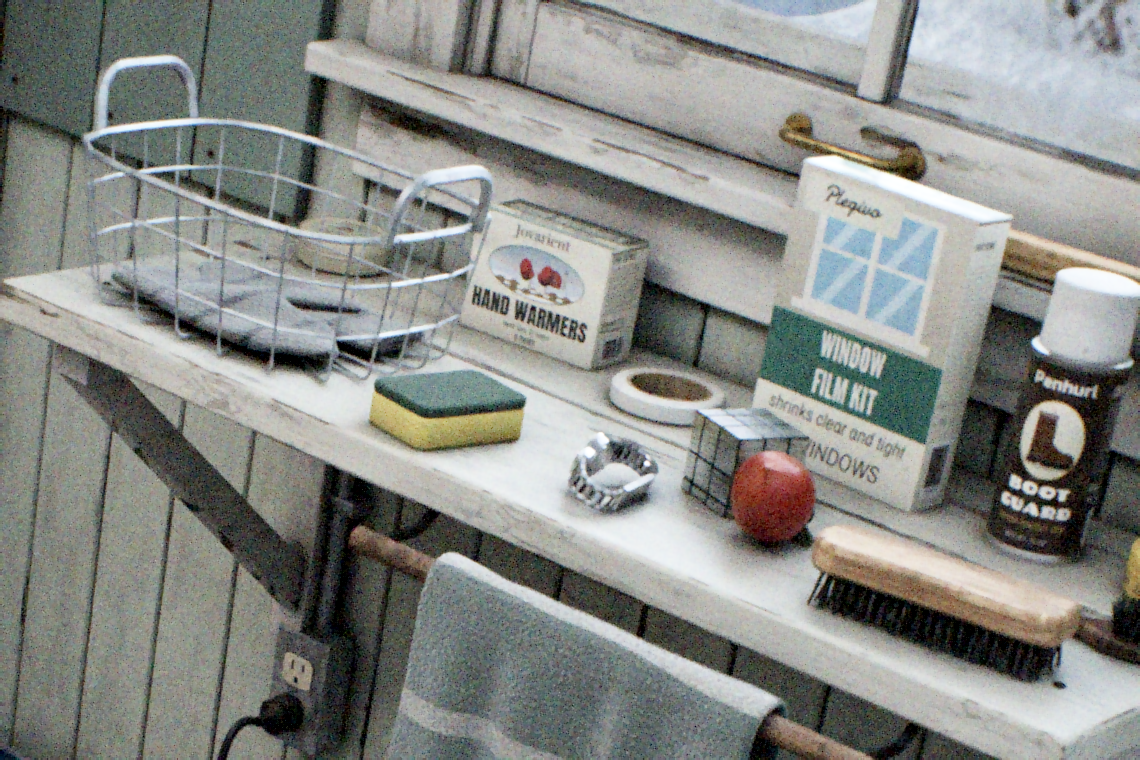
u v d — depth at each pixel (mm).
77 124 2681
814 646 1841
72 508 2834
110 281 2297
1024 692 1796
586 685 1896
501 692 1944
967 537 2037
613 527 1956
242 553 2521
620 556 1925
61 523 2849
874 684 1818
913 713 1804
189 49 2568
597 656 1880
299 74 2491
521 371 2236
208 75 2560
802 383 2107
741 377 2289
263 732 2732
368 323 2230
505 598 1924
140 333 2189
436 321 2175
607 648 1875
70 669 2891
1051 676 1826
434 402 2037
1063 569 2006
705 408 2170
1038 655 1810
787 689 2328
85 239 2736
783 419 2126
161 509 2753
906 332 2036
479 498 1994
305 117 2499
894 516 2055
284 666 2632
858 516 2049
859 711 2288
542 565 2464
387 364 2207
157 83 2603
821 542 1858
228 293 2219
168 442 2393
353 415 2088
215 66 2552
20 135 2762
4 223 2804
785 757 2344
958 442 2175
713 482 2010
